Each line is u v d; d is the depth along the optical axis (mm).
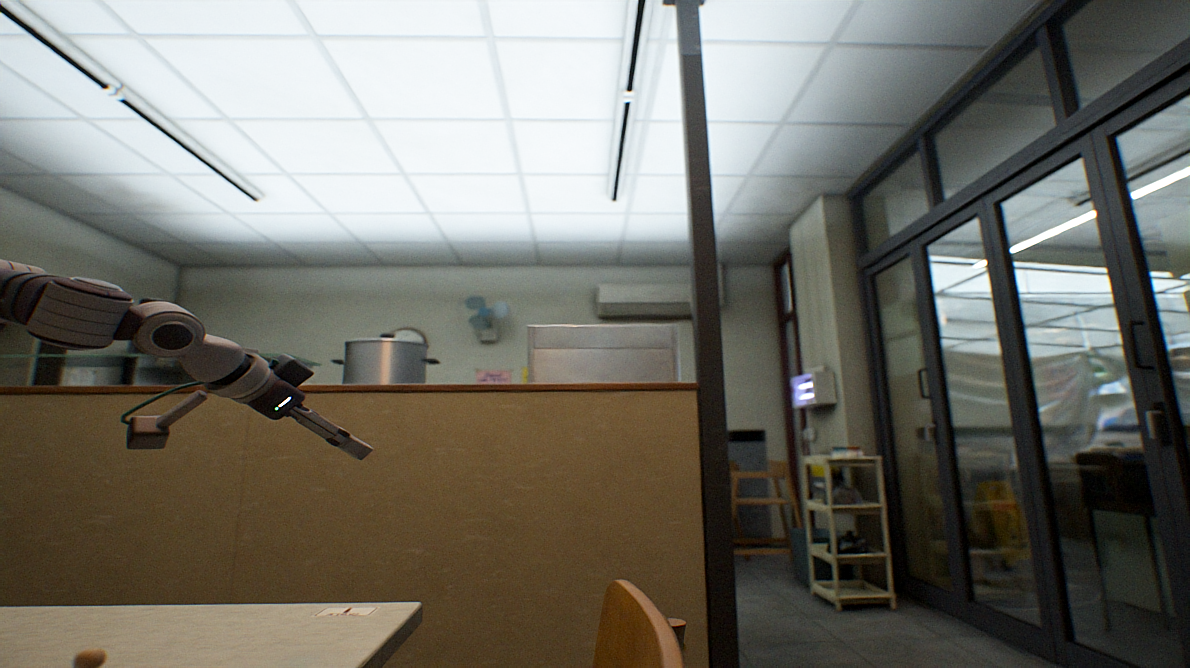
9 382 3810
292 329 5029
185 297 5056
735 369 5088
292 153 3166
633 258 5070
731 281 5258
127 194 3643
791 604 3044
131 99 2591
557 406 1697
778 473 3949
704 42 2313
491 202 3859
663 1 2087
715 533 1626
